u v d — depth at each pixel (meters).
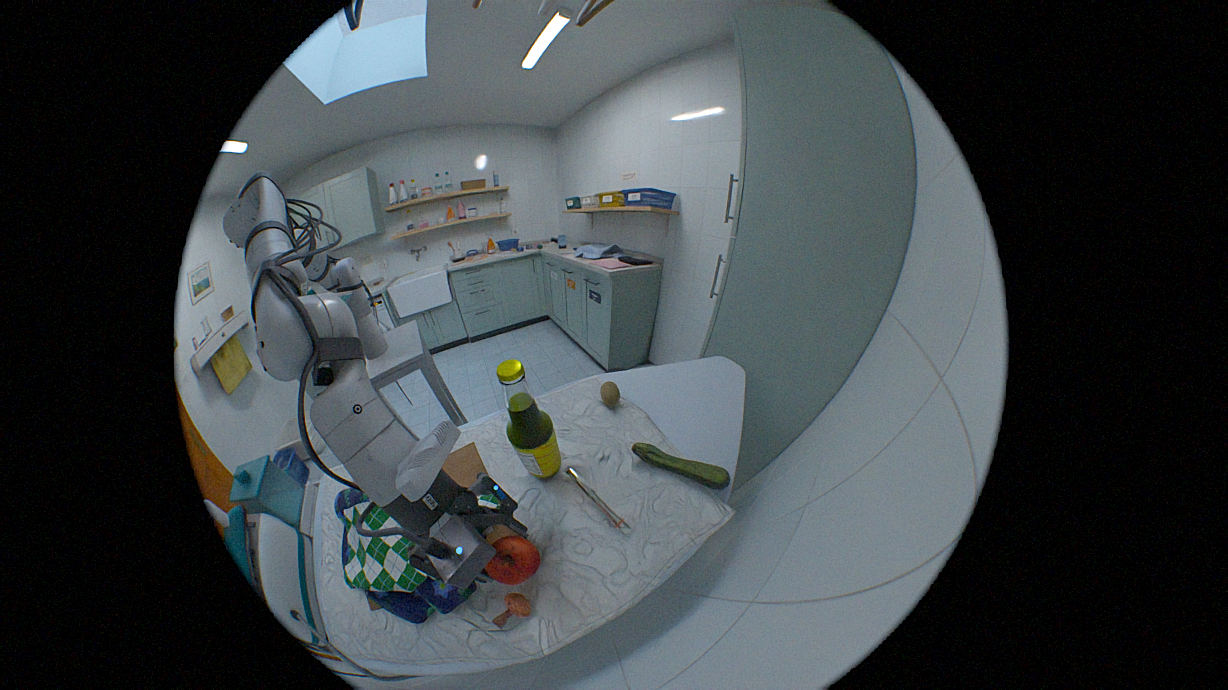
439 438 0.143
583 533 0.226
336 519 0.137
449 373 1.805
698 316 1.377
